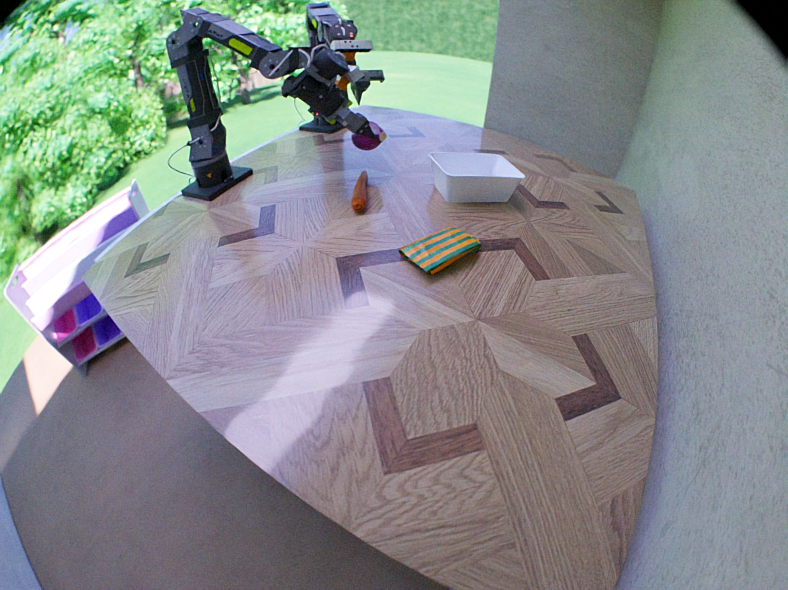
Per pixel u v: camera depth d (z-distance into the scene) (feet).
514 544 0.853
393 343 1.267
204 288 1.457
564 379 1.175
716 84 0.614
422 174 2.075
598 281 1.505
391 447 1.044
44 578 2.210
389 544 0.872
